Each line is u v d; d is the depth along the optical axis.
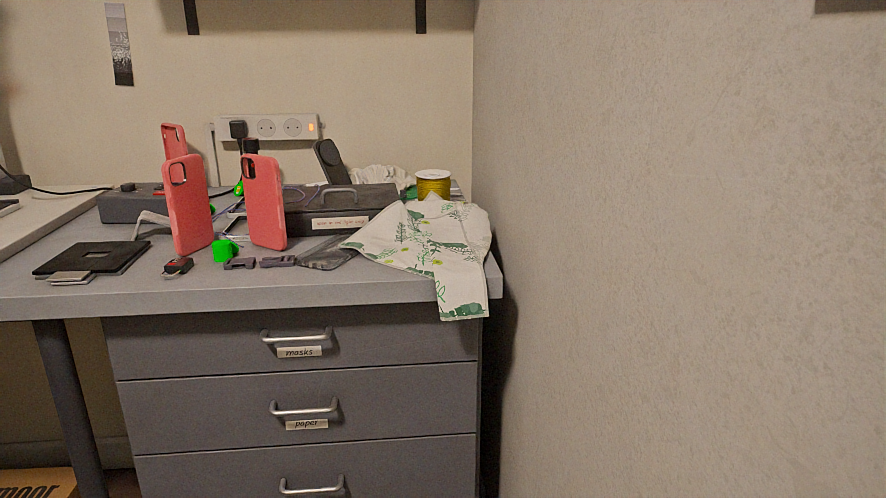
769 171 0.318
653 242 0.461
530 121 0.839
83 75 1.287
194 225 0.965
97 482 0.980
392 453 1.023
